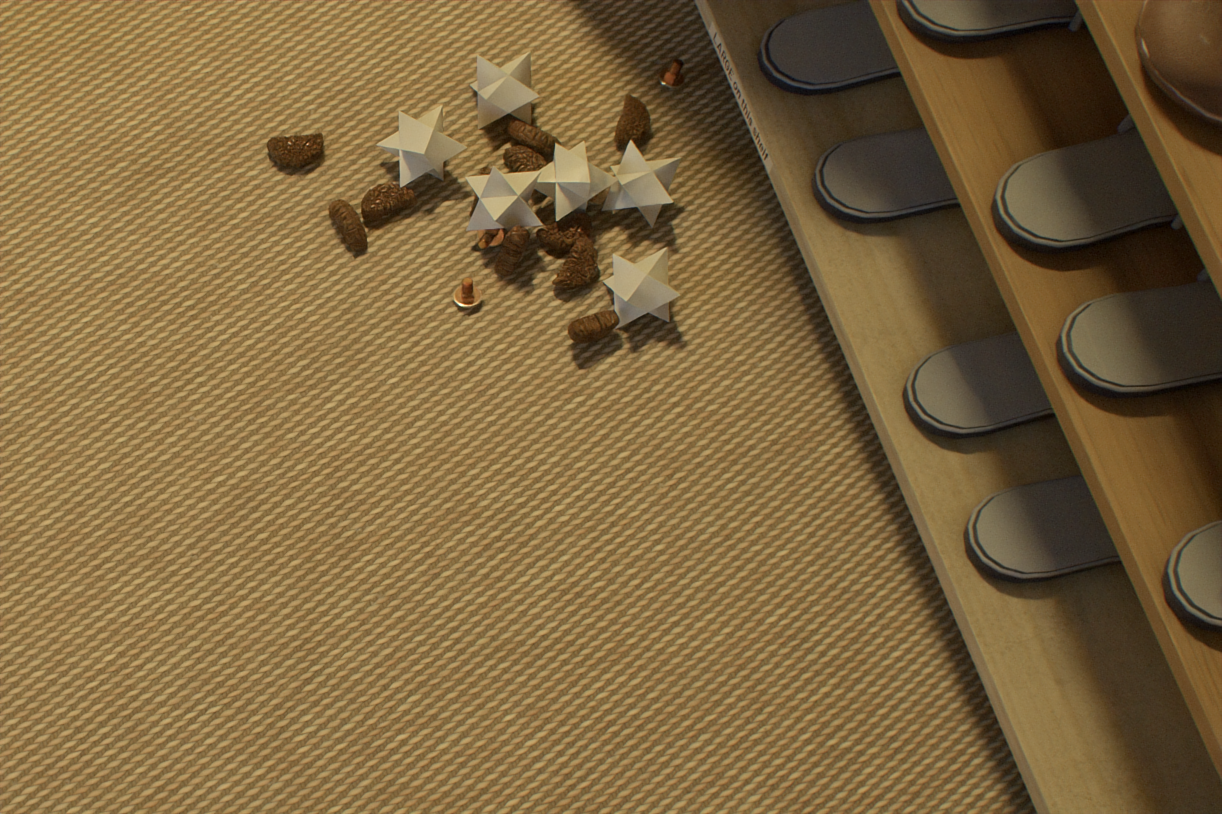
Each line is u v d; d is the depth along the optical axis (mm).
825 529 1895
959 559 1805
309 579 1855
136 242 1959
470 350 1938
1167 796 1742
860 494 1909
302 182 1989
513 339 1944
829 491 1908
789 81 1942
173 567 1852
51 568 1846
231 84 2021
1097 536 1802
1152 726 1762
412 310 1949
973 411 1835
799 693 1841
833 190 1904
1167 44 1446
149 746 1796
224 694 1815
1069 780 1742
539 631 1849
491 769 1804
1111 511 1594
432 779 1799
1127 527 1588
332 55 2038
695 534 1887
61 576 1844
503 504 1888
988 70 1720
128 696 1810
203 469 1885
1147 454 1610
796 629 1861
